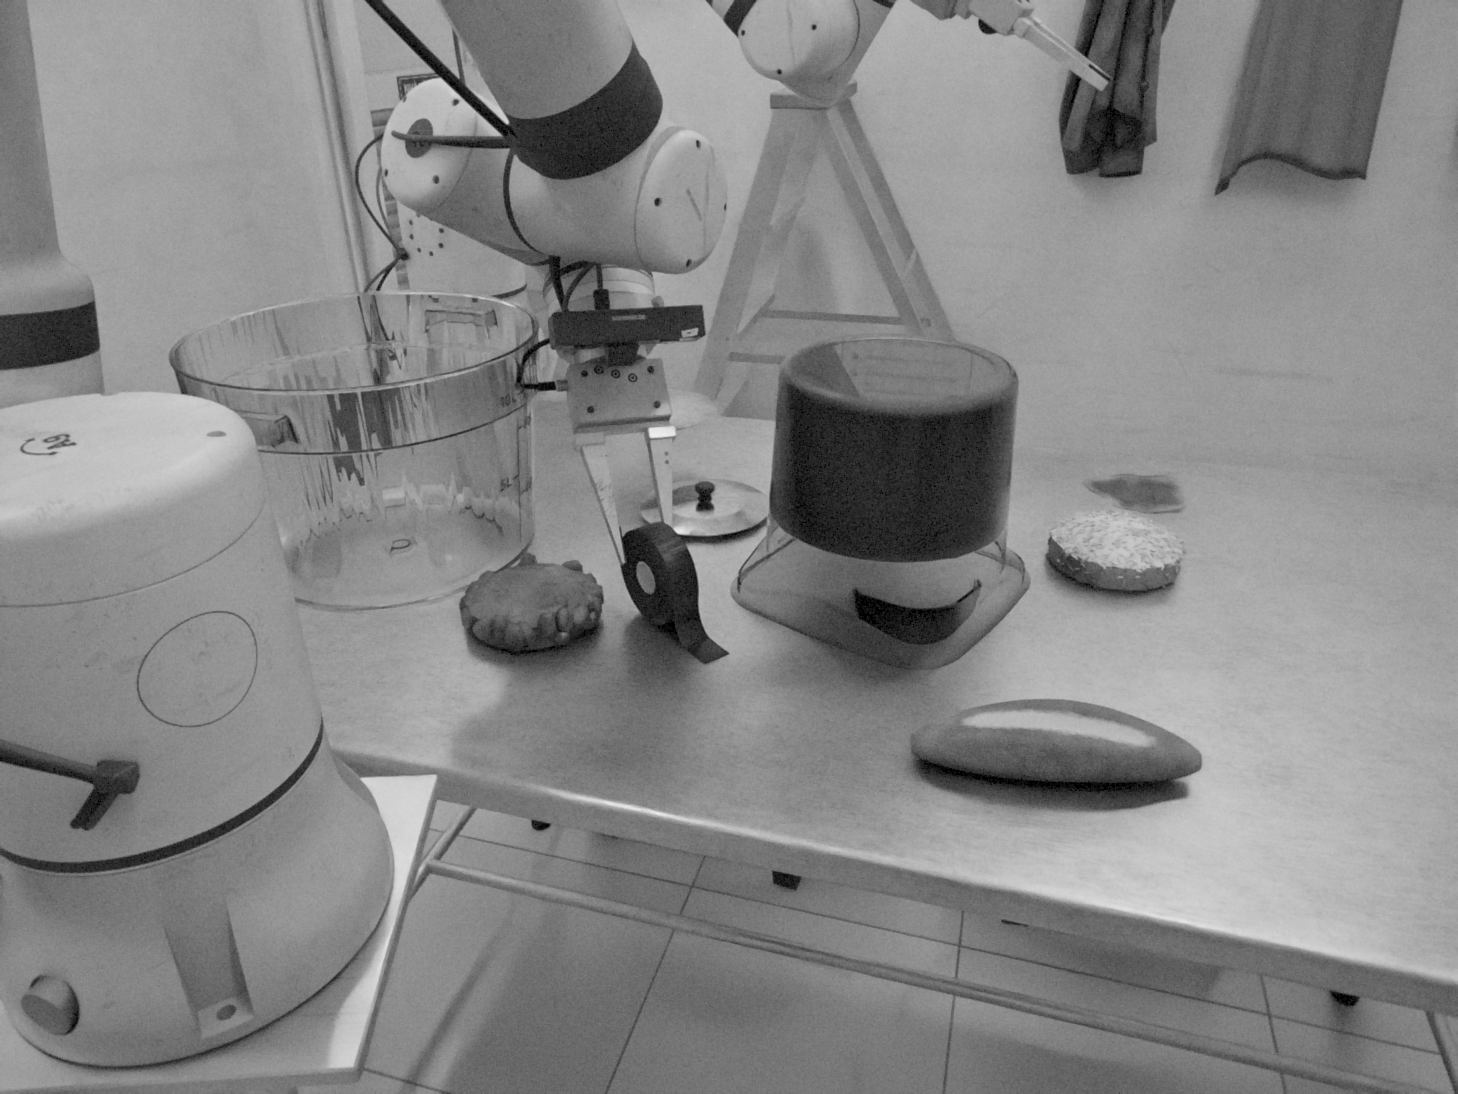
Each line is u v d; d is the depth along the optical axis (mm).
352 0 3031
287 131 3041
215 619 450
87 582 406
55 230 553
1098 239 2549
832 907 1518
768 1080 1276
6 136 503
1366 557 964
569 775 699
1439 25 2177
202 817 473
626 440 1238
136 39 2729
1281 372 2570
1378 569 943
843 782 691
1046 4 2356
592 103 642
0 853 473
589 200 699
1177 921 587
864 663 815
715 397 2482
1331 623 863
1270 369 2574
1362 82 2192
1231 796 676
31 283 518
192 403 495
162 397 503
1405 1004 565
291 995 518
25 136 516
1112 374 2687
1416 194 2323
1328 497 1080
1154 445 2740
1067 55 1137
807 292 2817
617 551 861
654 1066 1294
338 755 726
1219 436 2682
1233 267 2493
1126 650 829
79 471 423
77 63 2575
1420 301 2415
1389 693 775
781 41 1091
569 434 1257
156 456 437
